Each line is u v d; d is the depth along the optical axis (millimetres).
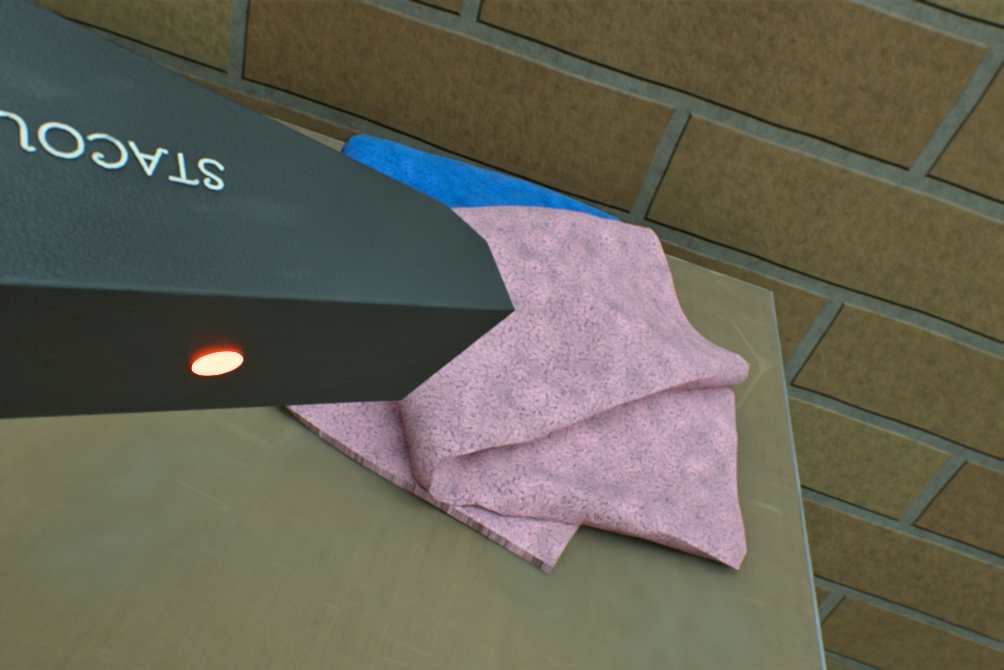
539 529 278
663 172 473
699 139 458
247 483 267
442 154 496
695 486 307
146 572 234
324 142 465
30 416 81
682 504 295
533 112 470
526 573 268
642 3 425
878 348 507
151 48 498
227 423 285
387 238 89
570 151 478
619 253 348
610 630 260
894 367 512
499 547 274
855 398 531
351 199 89
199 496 259
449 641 242
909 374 512
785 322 511
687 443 317
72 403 81
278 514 261
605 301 316
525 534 275
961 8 395
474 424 265
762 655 267
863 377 521
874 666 669
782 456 351
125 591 228
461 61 462
